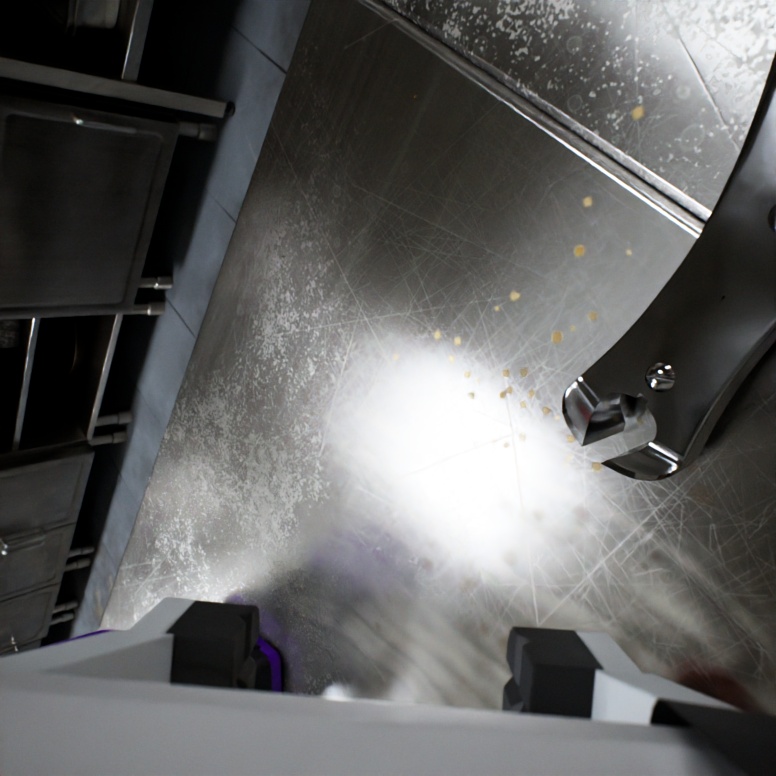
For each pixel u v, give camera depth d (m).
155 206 1.760
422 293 0.240
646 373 0.166
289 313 0.295
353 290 0.265
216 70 1.766
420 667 0.269
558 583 0.218
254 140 1.696
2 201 1.510
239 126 1.731
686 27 0.168
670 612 0.192
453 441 0.240
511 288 0.214
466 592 0.246
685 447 0.162
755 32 0.158
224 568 0.366
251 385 0.324
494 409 0.225
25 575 2.561
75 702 0.050
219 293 0.332
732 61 0.162
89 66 1.665
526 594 0.227
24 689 0.052
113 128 1.501
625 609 0.202
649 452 0.167
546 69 0.195
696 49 0.167
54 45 1.671
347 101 0.253
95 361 2.158
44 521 2.401
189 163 1.919
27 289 1.704
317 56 0.260
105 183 1.631
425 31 0.228
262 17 1.608
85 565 2.896
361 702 0.055
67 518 2.470
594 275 0.194
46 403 2.348
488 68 0.210
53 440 2.242
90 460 2.317
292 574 0.322
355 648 0.296
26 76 1.382
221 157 1.806
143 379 2.309
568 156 0.194
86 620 3.040
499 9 0.203
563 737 0.050
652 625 0.197
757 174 0.144
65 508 2.422
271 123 0.286
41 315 1.783
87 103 1.501
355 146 0.253
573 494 0.209
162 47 1.932
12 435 2.121
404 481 0.260
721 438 0.176
